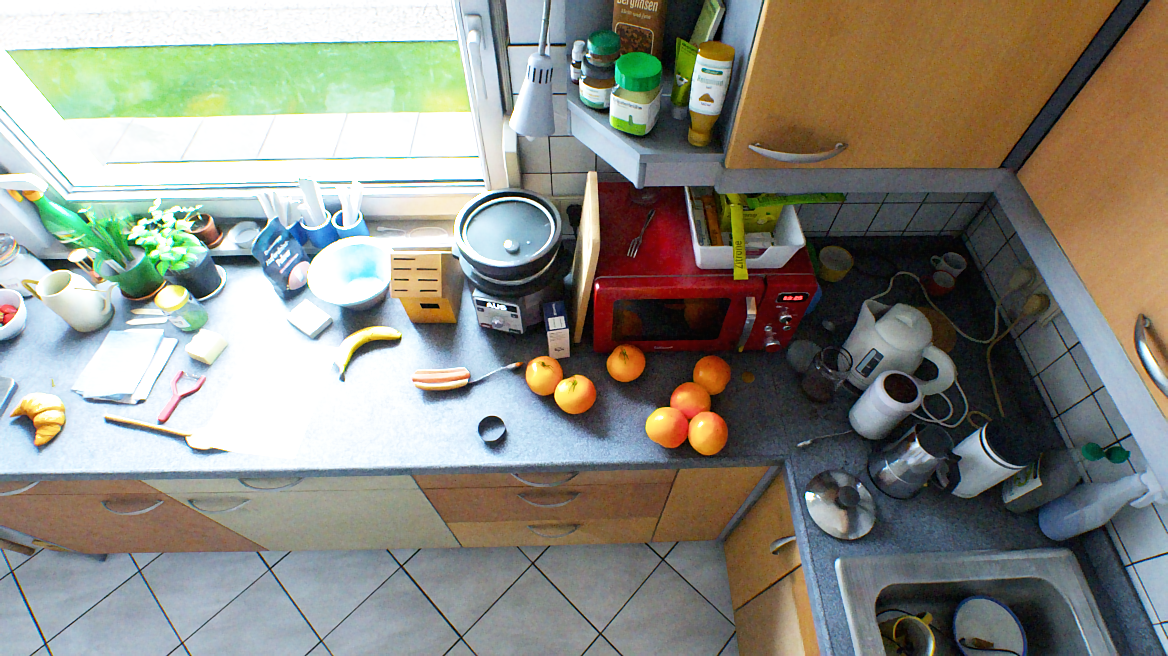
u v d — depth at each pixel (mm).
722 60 807
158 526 1581
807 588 1126
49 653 1749
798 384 1340
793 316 1259
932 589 1144
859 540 1146
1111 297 764
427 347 1380
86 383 1299
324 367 1345
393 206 1476
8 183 1303
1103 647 1039
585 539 1813
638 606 1860
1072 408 1199
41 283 1306
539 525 1665
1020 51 769
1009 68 790
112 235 1311
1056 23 737
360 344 1360
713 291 1176
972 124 867
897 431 1278
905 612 1210
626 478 1359
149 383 1301
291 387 1315
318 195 1432
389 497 1422
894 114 849
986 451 1067
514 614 1841
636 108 895
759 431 1274
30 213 1427
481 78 1131
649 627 1826
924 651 1117
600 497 1470
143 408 1280
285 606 1840
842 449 1253
